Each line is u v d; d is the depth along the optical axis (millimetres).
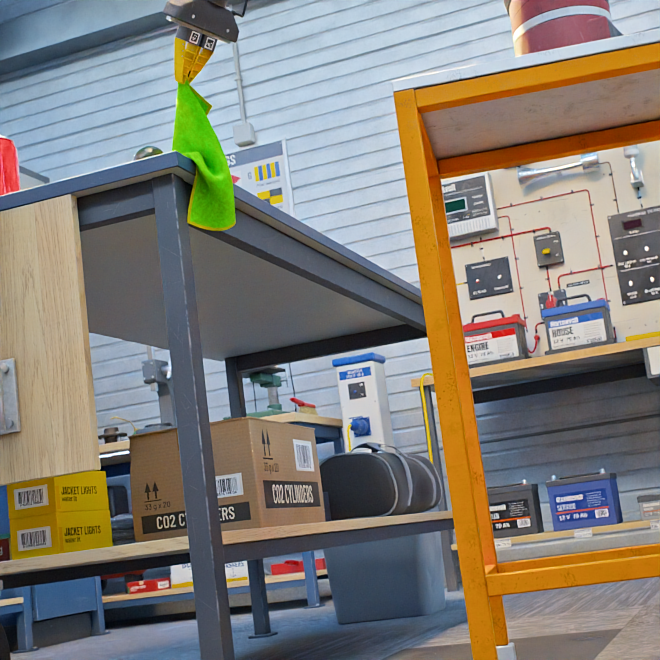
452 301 1710
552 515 4600
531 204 5092
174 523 2082
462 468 1371
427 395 4726
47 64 6473
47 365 1866
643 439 5103
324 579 5537
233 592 4857
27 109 6483
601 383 4987
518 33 1578
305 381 5697
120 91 6287
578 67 1420
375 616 3582
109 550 1853
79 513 2012
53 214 1898
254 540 1897
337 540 2273
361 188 5721
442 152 1720
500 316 5079
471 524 1359
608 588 3681
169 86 6178
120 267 2403
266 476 2102
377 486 2820
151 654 3426
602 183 4994
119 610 5897
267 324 3228
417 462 3116
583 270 4969
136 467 2121
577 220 5012
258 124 5963
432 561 3634
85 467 1818
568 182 5046
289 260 2299
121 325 2986
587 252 4980
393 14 5778
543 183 5085
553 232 5008
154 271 2473
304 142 5859
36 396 1866
